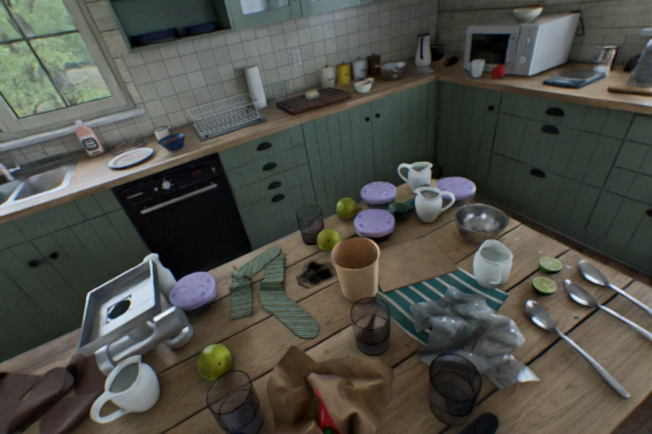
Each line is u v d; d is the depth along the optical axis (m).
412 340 0.674
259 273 0.915
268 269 0.918
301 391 0.565
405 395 0.586
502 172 2.210
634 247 1.676
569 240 2.016
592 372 0.569
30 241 1.640
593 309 0.667
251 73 2.178
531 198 2.089
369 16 2.529
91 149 1.967
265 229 2.299
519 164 2.072
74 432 0.625
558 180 1.887
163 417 0.621
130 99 2.070
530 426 0.518
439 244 0.898
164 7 1.885
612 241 1.757
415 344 0.665
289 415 0.567
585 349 0.603
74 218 1.681
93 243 1.784
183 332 0.740
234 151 1.929
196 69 2.133
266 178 2.116
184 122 2.248
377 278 0.768
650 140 1.456
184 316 0.757
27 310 1.782
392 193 1.022
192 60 2.098
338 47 2.527
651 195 1.530
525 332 0.648
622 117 1.511
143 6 1.838
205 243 2.107
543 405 0.539
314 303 0.796
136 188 1.744
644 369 0.561
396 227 0.989
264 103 2.320
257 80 2.217
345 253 0.805
